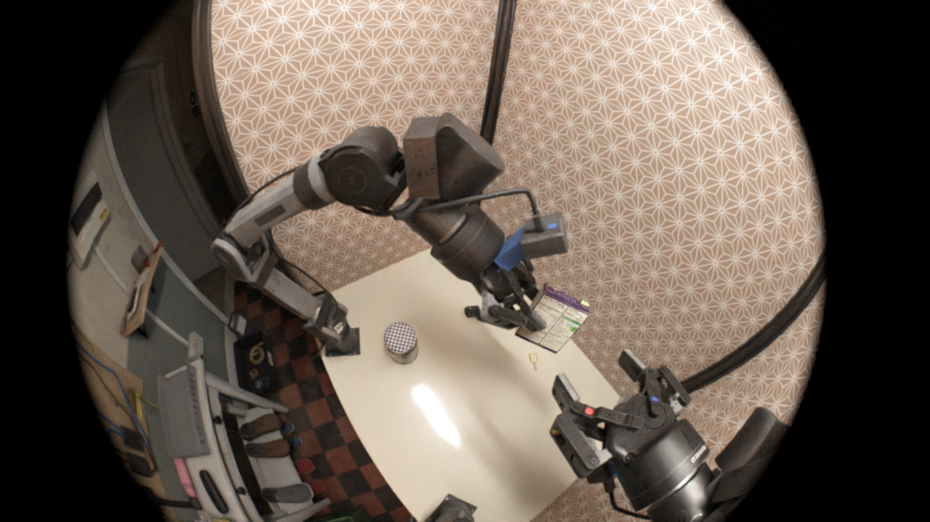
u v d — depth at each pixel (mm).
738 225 159
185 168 891
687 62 117
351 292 683
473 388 534
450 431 461
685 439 67
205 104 160
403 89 387
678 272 298
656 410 114
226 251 238
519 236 229
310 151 372
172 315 593
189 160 926
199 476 179
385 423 459
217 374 812
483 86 472
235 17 93
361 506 707
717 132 139
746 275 156
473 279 243
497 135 569
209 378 486
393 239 686
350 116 371
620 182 352
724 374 186
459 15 298
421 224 228
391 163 202
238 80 188
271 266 350
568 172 447
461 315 666
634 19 139
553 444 434
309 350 1276
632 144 296
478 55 397
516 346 613
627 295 423
